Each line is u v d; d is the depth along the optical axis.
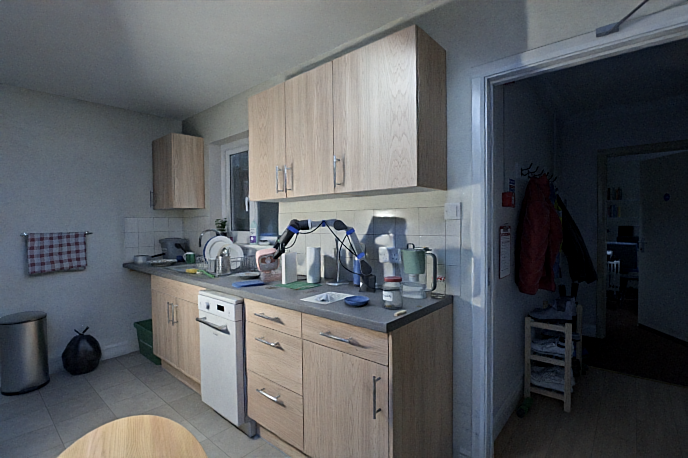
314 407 1.594
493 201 1.639
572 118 3.697
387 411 1.318
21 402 2.409
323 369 1.547
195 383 2.560
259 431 2.014
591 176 3.621
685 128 3.125
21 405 2.369
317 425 1.584
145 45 2.142
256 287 2.003
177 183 3.225
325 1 1.743
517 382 2.386
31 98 2.788
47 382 2.689
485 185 1.609
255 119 2.281
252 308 1.911
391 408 1.305
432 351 1.557
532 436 1.980
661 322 3.608
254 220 2.965
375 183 1.642
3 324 2.488
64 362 2.802
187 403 2.401
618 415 2.168
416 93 1.486
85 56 2.263
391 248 1.922
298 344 1.657
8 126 2.684
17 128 2.726
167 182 3.267
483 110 1.595
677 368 2.825
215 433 2.053
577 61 1.393
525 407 2.212
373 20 1.915
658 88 2.926
